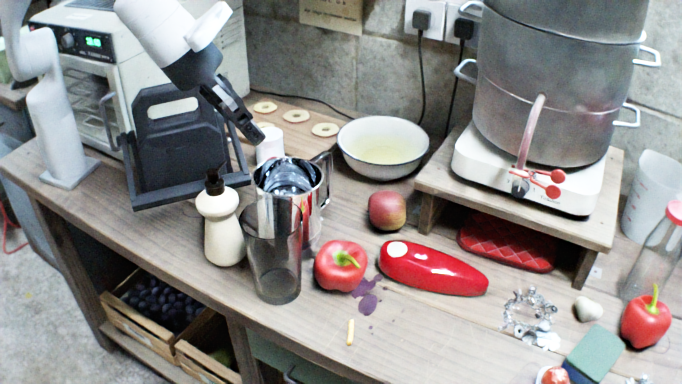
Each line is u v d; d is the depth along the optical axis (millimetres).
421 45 1088
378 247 871
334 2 1137
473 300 767
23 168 1085
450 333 718
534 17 598
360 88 1239
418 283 778
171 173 948
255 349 868
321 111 1256
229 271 829
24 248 1992
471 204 787
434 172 839
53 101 922
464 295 770
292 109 1233
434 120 1175
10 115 1308
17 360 1519
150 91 863
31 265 1910
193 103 1137
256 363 935
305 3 1179
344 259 751
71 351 1577
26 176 1058
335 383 785
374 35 1138
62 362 1535
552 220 734
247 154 1108
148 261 850
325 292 792
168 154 922
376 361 685
